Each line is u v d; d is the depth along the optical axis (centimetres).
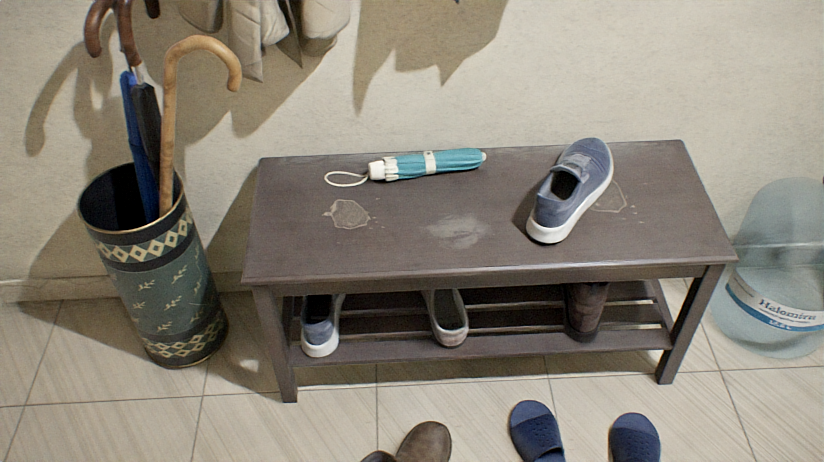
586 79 149.0
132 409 168.2
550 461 155.3
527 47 142.8
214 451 160.7
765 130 161.2
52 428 165.4
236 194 167.6
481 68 145.8
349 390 170.5
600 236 140.2
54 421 166.5
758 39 144.2
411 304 168.1
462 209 145.8
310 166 155.3
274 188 150.9
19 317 186.8
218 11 123.5
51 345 180.7
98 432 164.4
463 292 170.3
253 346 179.4
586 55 144.8
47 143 154.5
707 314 183.9
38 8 132.3
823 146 165.4
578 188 137.3
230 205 170.0
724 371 172.6
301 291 140.0
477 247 138.8
